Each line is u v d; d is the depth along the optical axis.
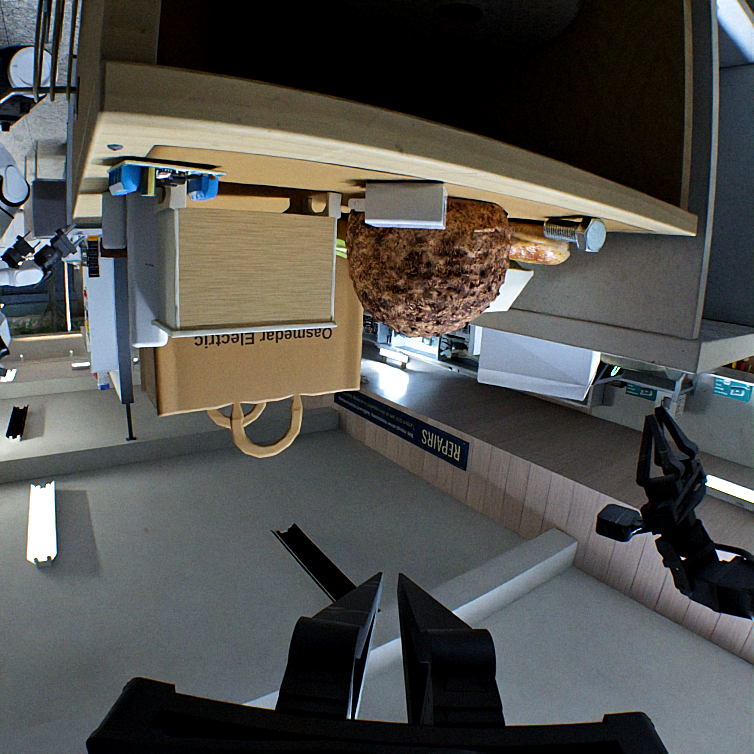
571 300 0.485
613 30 0.358
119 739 0.092
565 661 2.301
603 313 0.454
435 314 0.308
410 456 4.683
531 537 3.484
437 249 0.281
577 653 2.352
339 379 0.647
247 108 0.140
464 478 4.068
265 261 0.268
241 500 3.995
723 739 1.663
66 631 2.315
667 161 0.344
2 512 3.393
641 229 0.352
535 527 3.447
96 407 6.088
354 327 0.639
